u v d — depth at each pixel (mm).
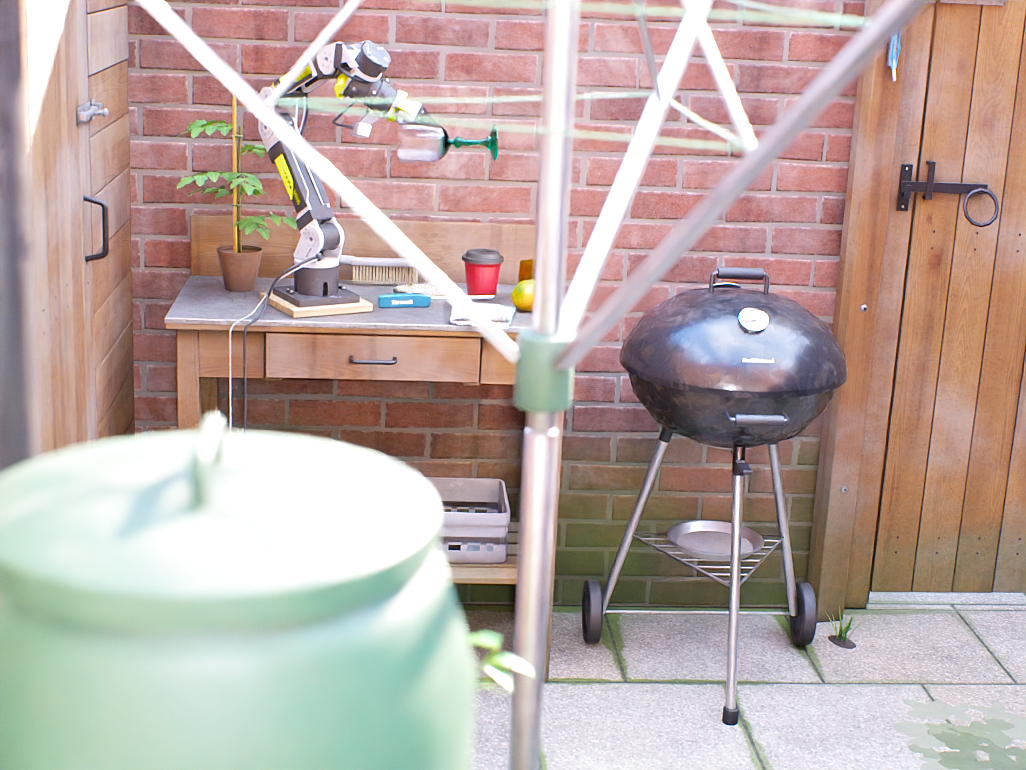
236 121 3556
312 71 3200
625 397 3801
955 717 3441
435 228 3623
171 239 3620
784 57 3605
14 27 1217
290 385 3734
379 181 3617
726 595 3959
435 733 1037
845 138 3665
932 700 3520
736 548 3351
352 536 1021
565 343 1815
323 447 1198
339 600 979
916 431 3877
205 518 1020
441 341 3267
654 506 3883
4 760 966
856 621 3922
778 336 3245
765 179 3677
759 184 3679
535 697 1949
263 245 3605
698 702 3462
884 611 3989
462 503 3718
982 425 3885
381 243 3623
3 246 1251
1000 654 3769
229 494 1063
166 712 942
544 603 1920
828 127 3656
